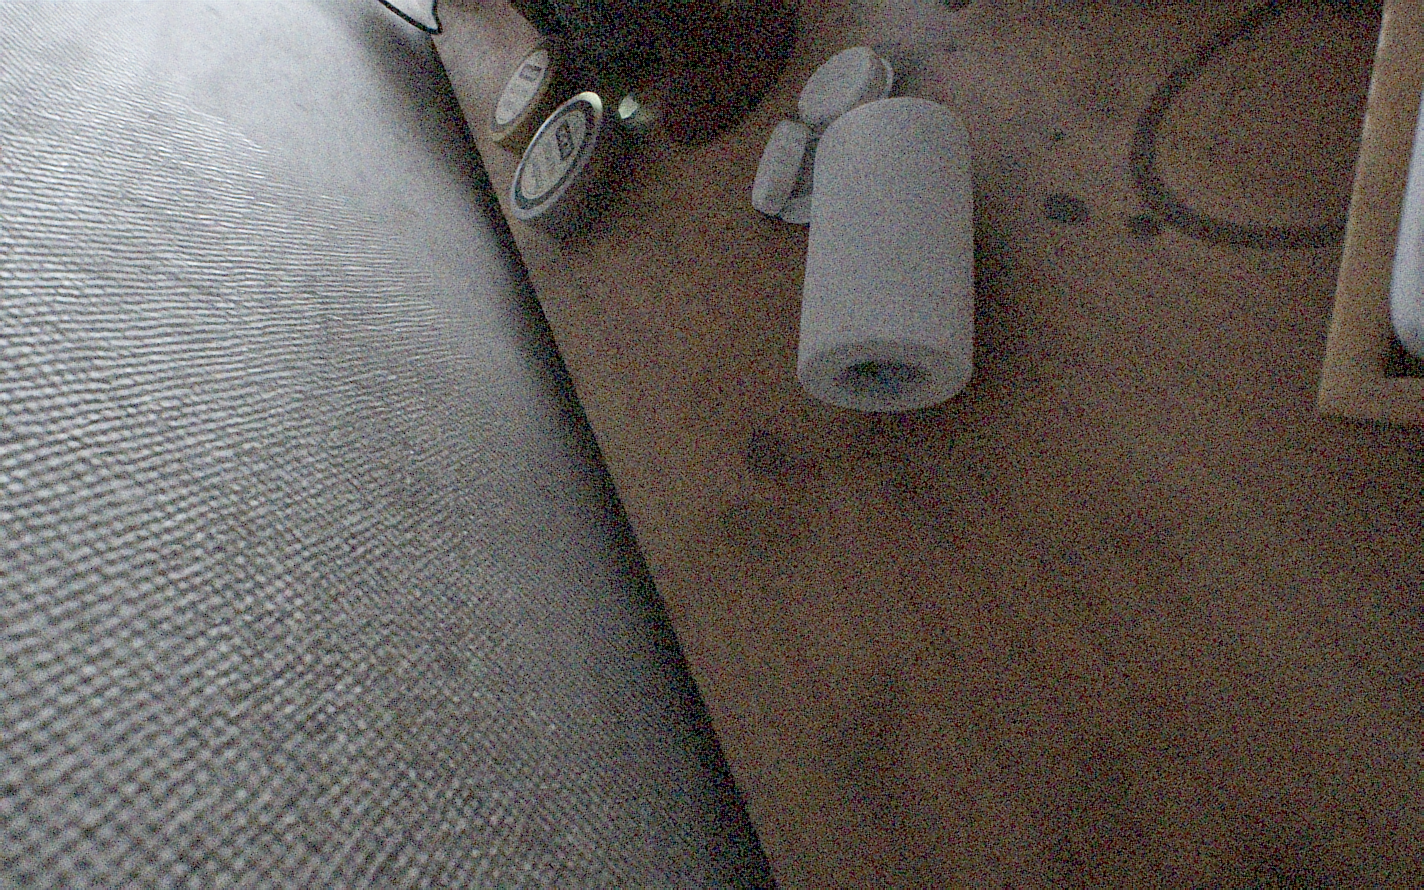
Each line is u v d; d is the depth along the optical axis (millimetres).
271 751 126
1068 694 139
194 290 202
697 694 240
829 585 185
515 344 350
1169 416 144
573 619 220
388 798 135
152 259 199
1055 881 130
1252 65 157
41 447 136
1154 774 126
